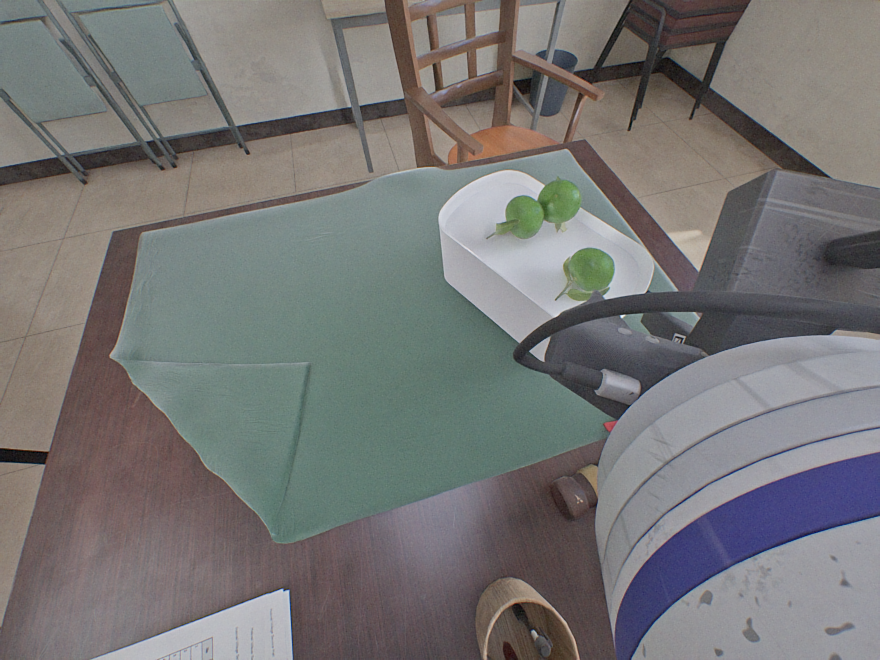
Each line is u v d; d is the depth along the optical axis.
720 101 2.156
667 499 0.060
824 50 1.636
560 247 0.478
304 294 0.593
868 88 1.528
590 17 2.061
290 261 0.632
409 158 1.994
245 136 2.068
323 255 0.639
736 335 0.111
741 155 1.991
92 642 0.362
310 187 1.869
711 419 0.064
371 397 0.499
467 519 0.420
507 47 1.242
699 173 1.908
